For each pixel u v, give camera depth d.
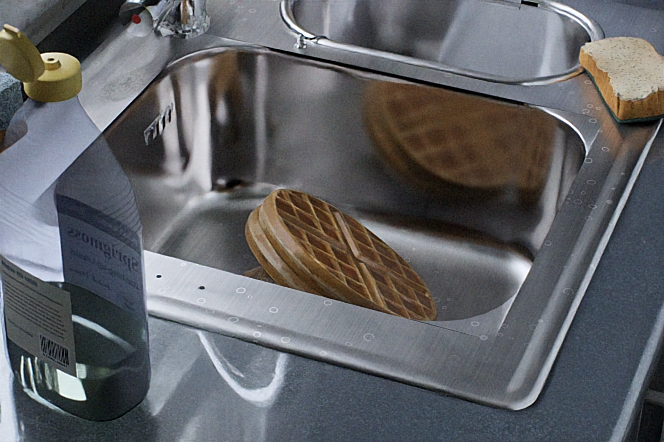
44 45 1.520
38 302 1.067
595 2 1.605
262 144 1.573
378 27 1.675
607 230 1.294
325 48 1.521
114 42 1.518
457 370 1.155
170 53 1.507
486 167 1.495
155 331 1.187
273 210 1.365
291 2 1.592
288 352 1.170
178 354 1.167
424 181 1.526
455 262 1.530
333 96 1.519
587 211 1.316
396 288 1.403
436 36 1.657
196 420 1.111
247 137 1.572
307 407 1.124
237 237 1.558
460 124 1.484
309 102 1.532
